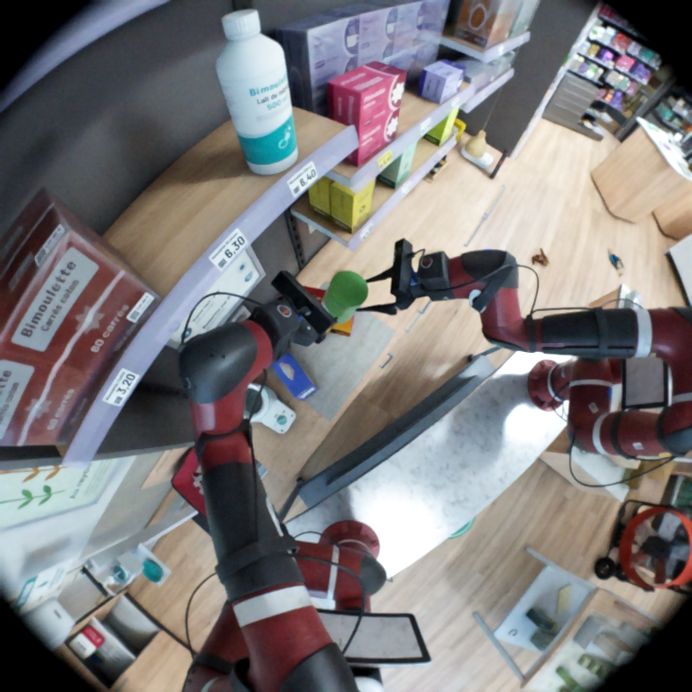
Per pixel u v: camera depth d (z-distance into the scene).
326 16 0.284
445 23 0.552
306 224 0.870
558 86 2.166
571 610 1.156
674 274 2.189
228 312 0.796
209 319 0.733
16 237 0.148
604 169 2.190
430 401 1.609
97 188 0.269
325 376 0.954
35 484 0.387
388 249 1.073
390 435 1.562
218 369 0.331
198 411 0.361
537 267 2.087
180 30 0.195
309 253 1.030
